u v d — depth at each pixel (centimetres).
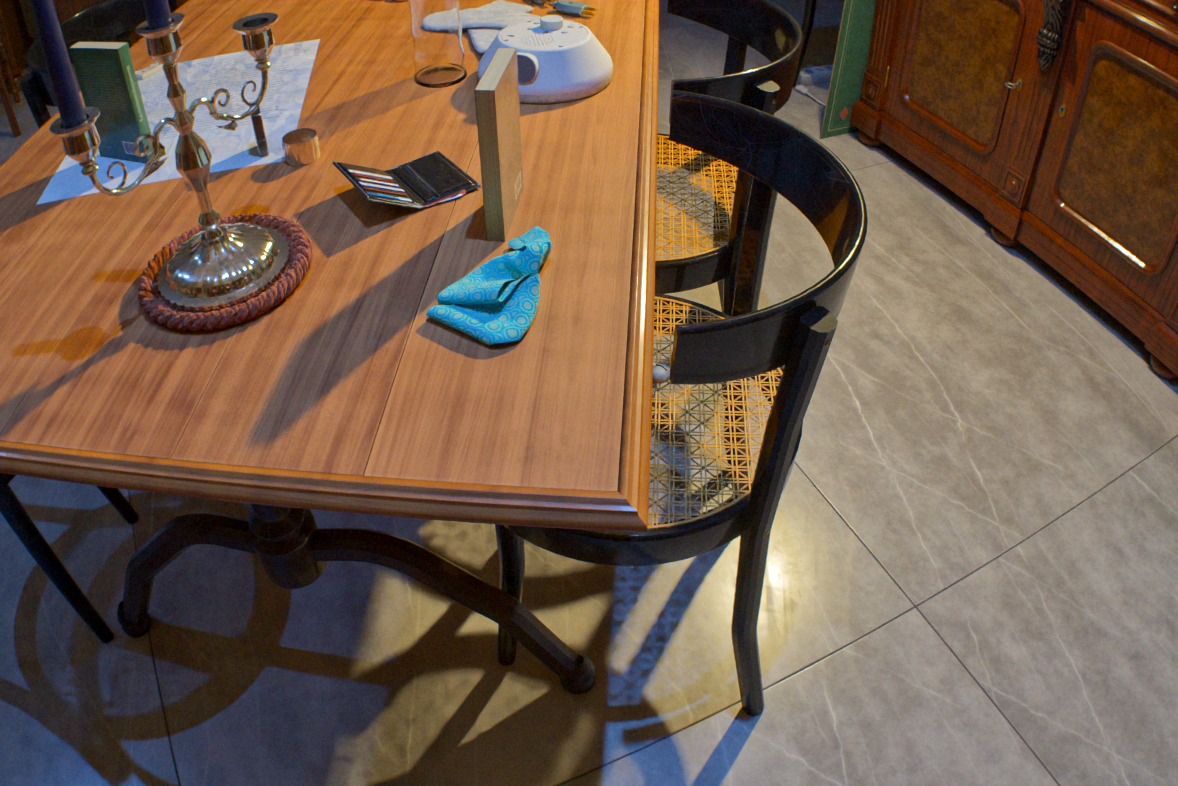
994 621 135.5
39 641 130.1
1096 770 113.1
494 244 84.0
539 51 104.6
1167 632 130.3
